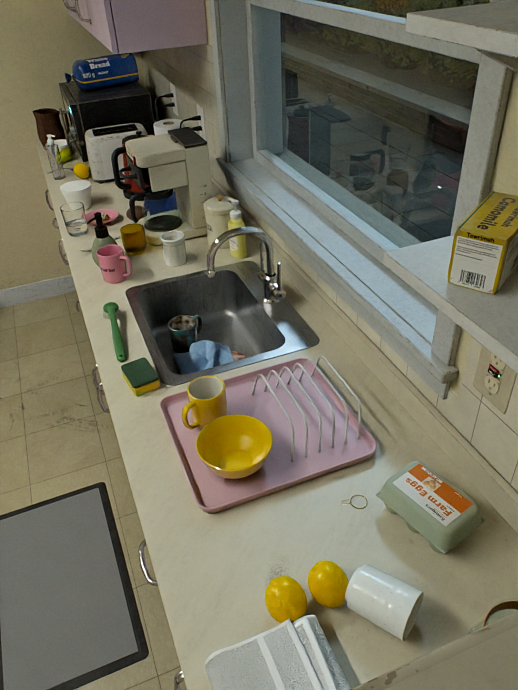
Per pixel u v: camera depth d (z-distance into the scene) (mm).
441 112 5291
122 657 1747
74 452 2446
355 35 7616
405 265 791
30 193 3135
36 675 1716
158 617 1849
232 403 1299
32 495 2271
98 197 2331
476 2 5536
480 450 1068
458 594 919
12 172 3044
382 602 843
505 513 1018
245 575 963
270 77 1923
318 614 903
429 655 187
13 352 3047
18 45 2748
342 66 7059
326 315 1538
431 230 3971
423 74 6716
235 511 1067
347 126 5978
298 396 1308
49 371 2902
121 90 2651
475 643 189
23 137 2972
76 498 2241
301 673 801
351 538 1010
